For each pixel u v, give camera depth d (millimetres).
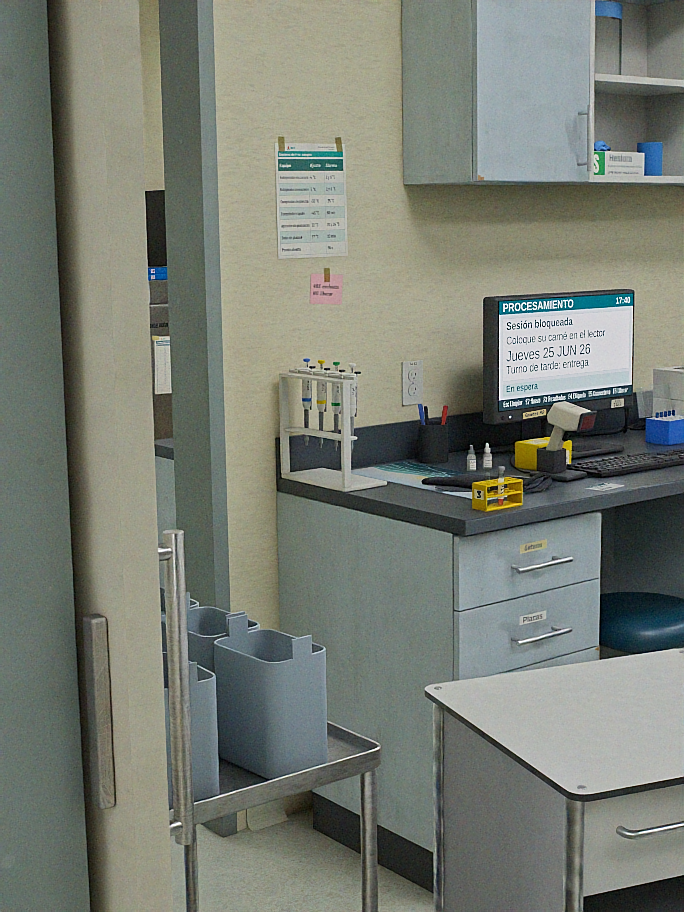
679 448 3841
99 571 1424
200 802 1713
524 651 3232
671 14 4120
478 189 3887
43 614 1404
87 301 1380
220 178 3385
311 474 3548
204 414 3450
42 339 1369
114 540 1391
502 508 3152
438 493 3340
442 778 2028
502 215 3952
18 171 1333
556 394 3830
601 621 3668
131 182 1339
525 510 3145
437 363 3872
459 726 1966
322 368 3482
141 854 1437
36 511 1387
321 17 3505
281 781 1785
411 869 3346
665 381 4140
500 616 3171
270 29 3420
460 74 3506
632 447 3951
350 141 3605
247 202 3440
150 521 1396
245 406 3508
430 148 3624
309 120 3521
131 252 1348
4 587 1375
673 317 4445
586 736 1836
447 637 3130
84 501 1433
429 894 3287
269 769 1823
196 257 3400
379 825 3427
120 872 1465
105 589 1418
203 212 3355
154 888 1451
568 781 1691
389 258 3727
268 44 3421
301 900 3269
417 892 3298
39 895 1439
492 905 1909
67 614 1421
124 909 1467
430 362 3856
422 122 3636
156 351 7012
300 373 3509
